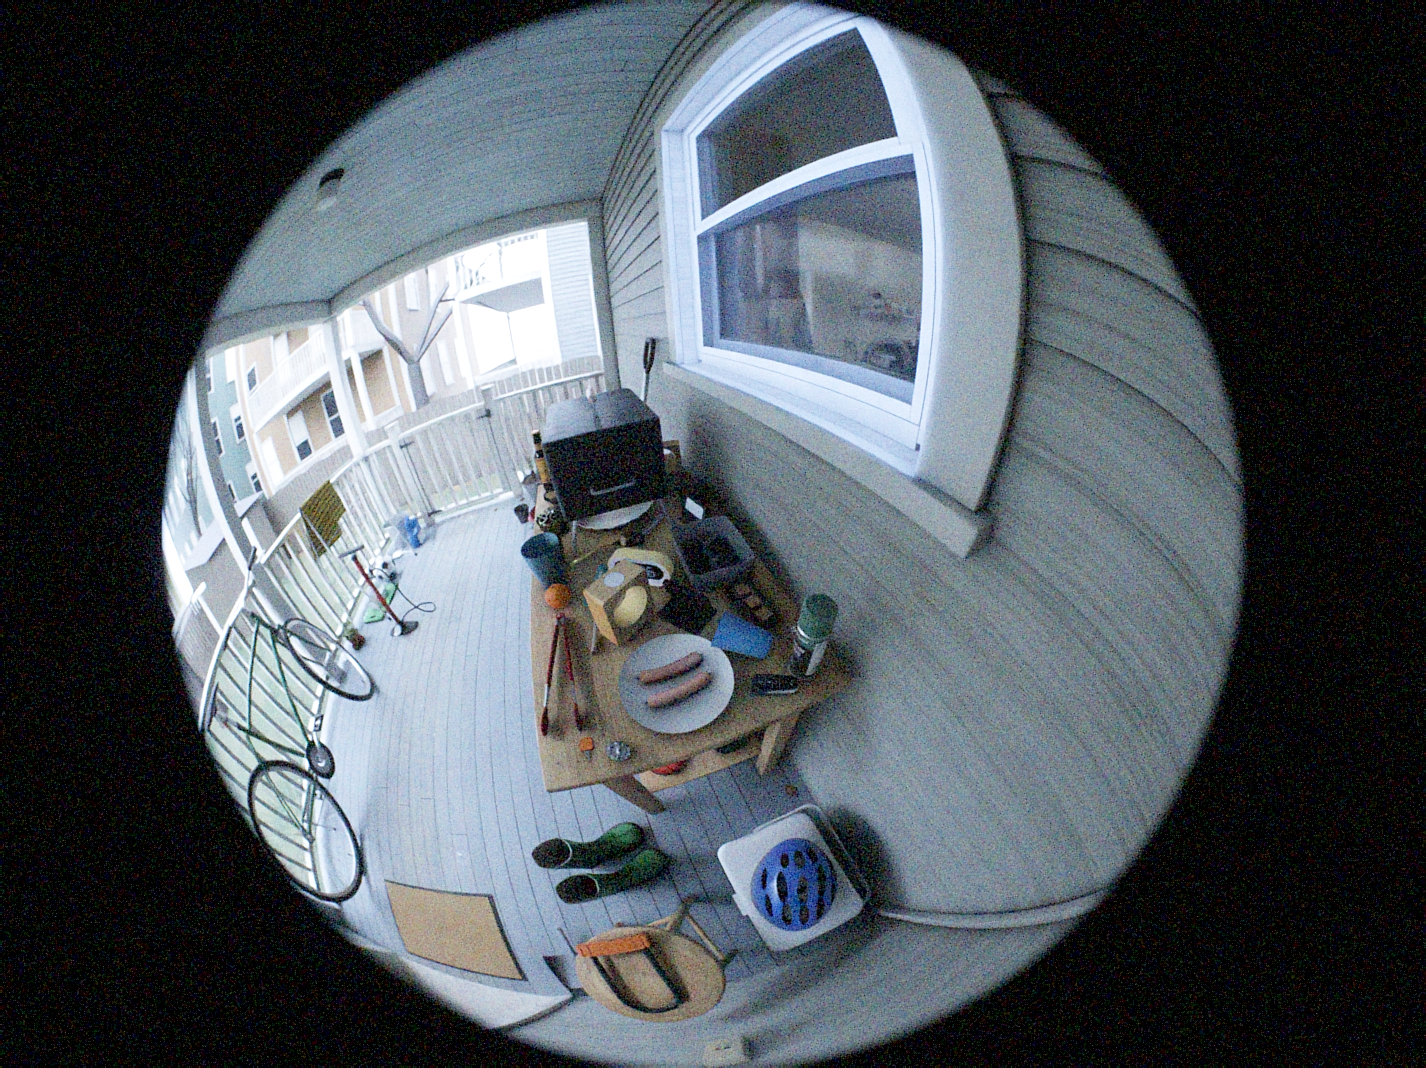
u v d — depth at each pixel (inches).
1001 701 10.68
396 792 28.91
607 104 19.32
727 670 21.97
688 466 51.79
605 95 16.54
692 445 47.16
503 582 74.20
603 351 94.15
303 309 26.73
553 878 25.36
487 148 20.87
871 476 15.01
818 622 17.82
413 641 57.64
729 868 21.02
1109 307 2.77
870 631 20.48
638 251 45.51
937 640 14.82
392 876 14.40
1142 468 3.67
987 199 4.23
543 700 20.68
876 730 21.29
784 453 25.34
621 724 19.50
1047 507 8.07
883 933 13.43
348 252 24.65
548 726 19.02
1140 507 3.95
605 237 70.58
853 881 24.10
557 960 13.45
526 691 50.91
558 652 24.19
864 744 23.23
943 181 5.17
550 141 26.77
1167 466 2.54
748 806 35.78
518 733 44.14
